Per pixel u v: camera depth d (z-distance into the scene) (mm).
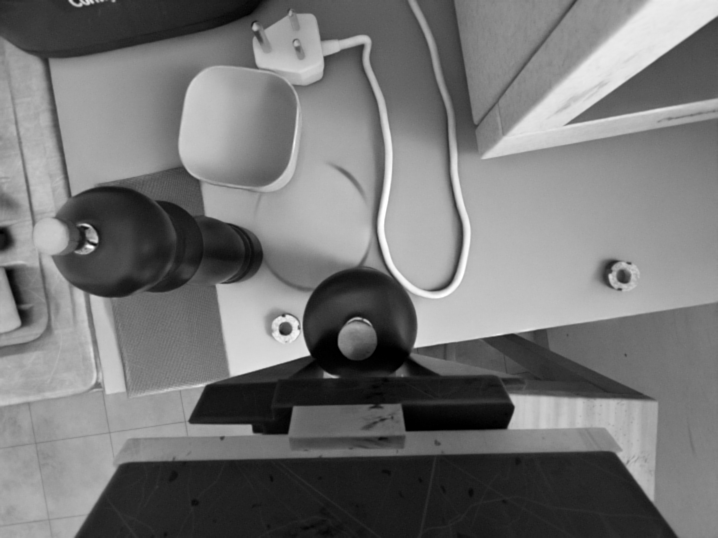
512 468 56
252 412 66
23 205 314
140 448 60
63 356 308
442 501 51
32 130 306
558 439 61
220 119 286
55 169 304
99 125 302
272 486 54
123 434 1245
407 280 291
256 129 289
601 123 228
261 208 296
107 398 1245
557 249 285
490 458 57
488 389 65
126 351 301
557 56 156
